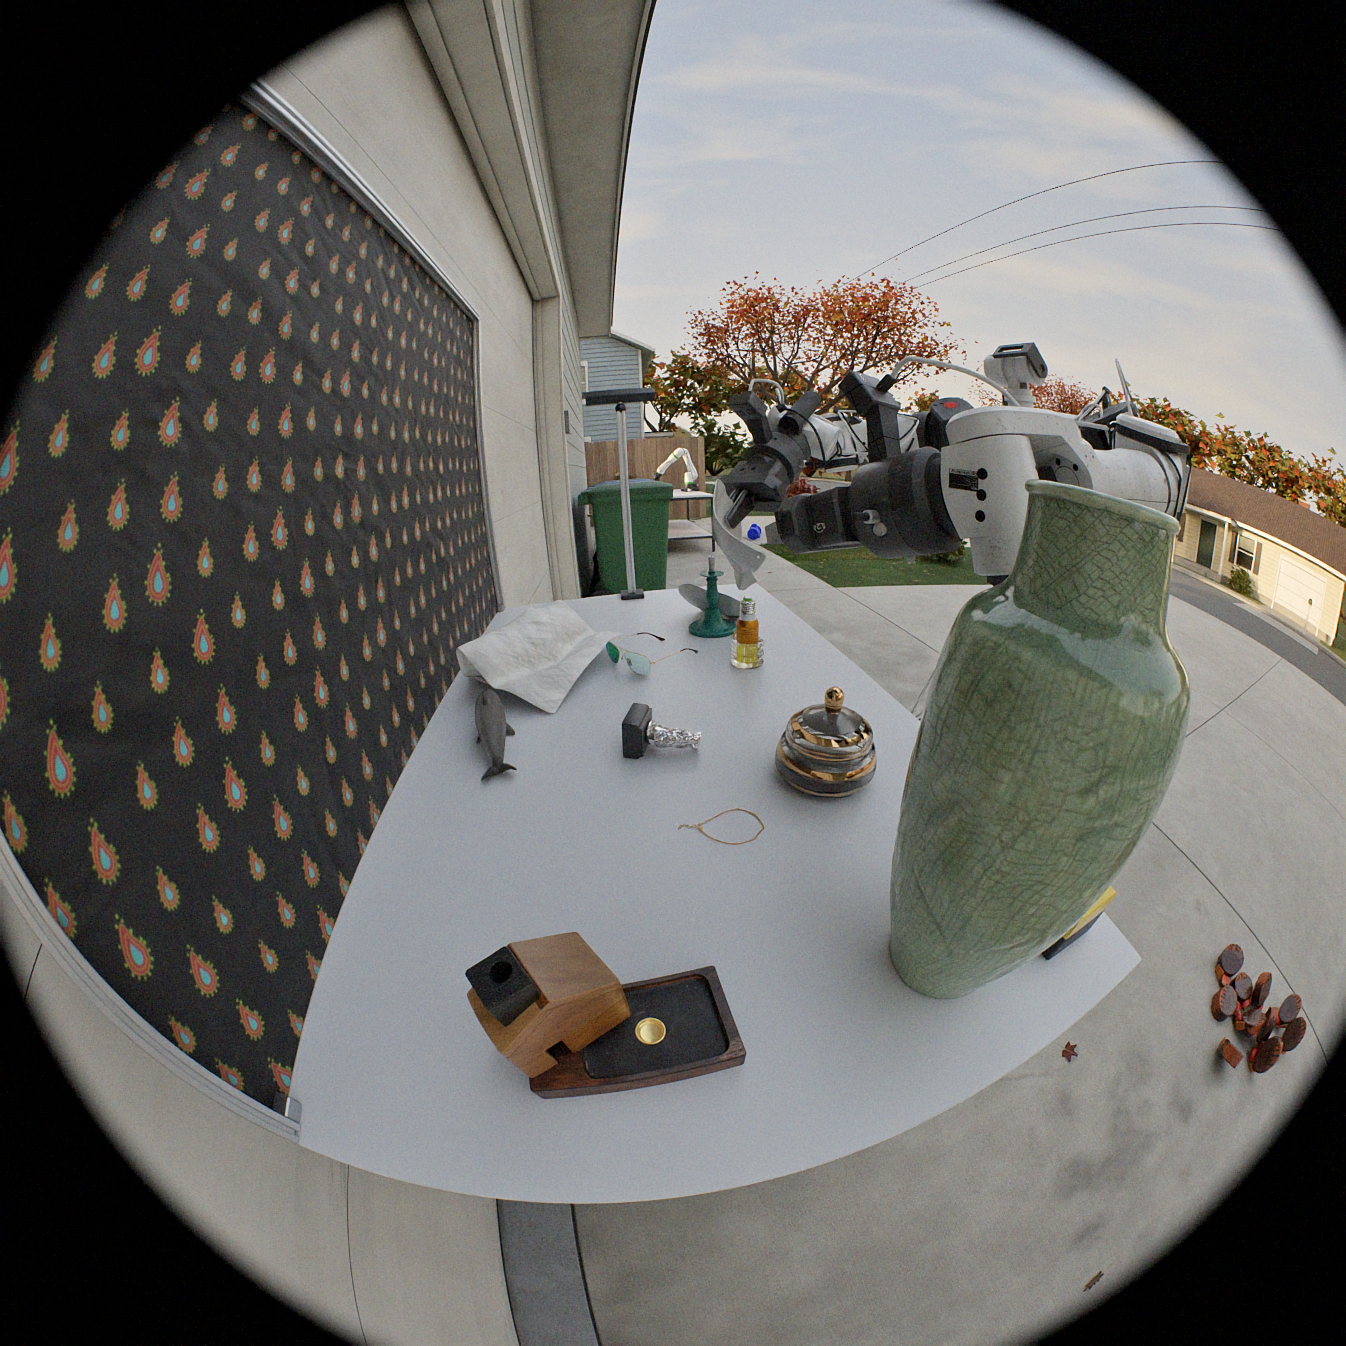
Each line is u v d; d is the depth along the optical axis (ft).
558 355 7.747
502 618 3.611
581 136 3.412
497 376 4.931
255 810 0.775
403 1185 0.814
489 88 1.003
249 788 0.768
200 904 0.479
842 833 1.408
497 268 4.126
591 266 9.253
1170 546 0.357
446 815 1.509
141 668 0.420
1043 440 0.791
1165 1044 1.408
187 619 0.574
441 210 2.010
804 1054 0.770
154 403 0.305
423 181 1.500
